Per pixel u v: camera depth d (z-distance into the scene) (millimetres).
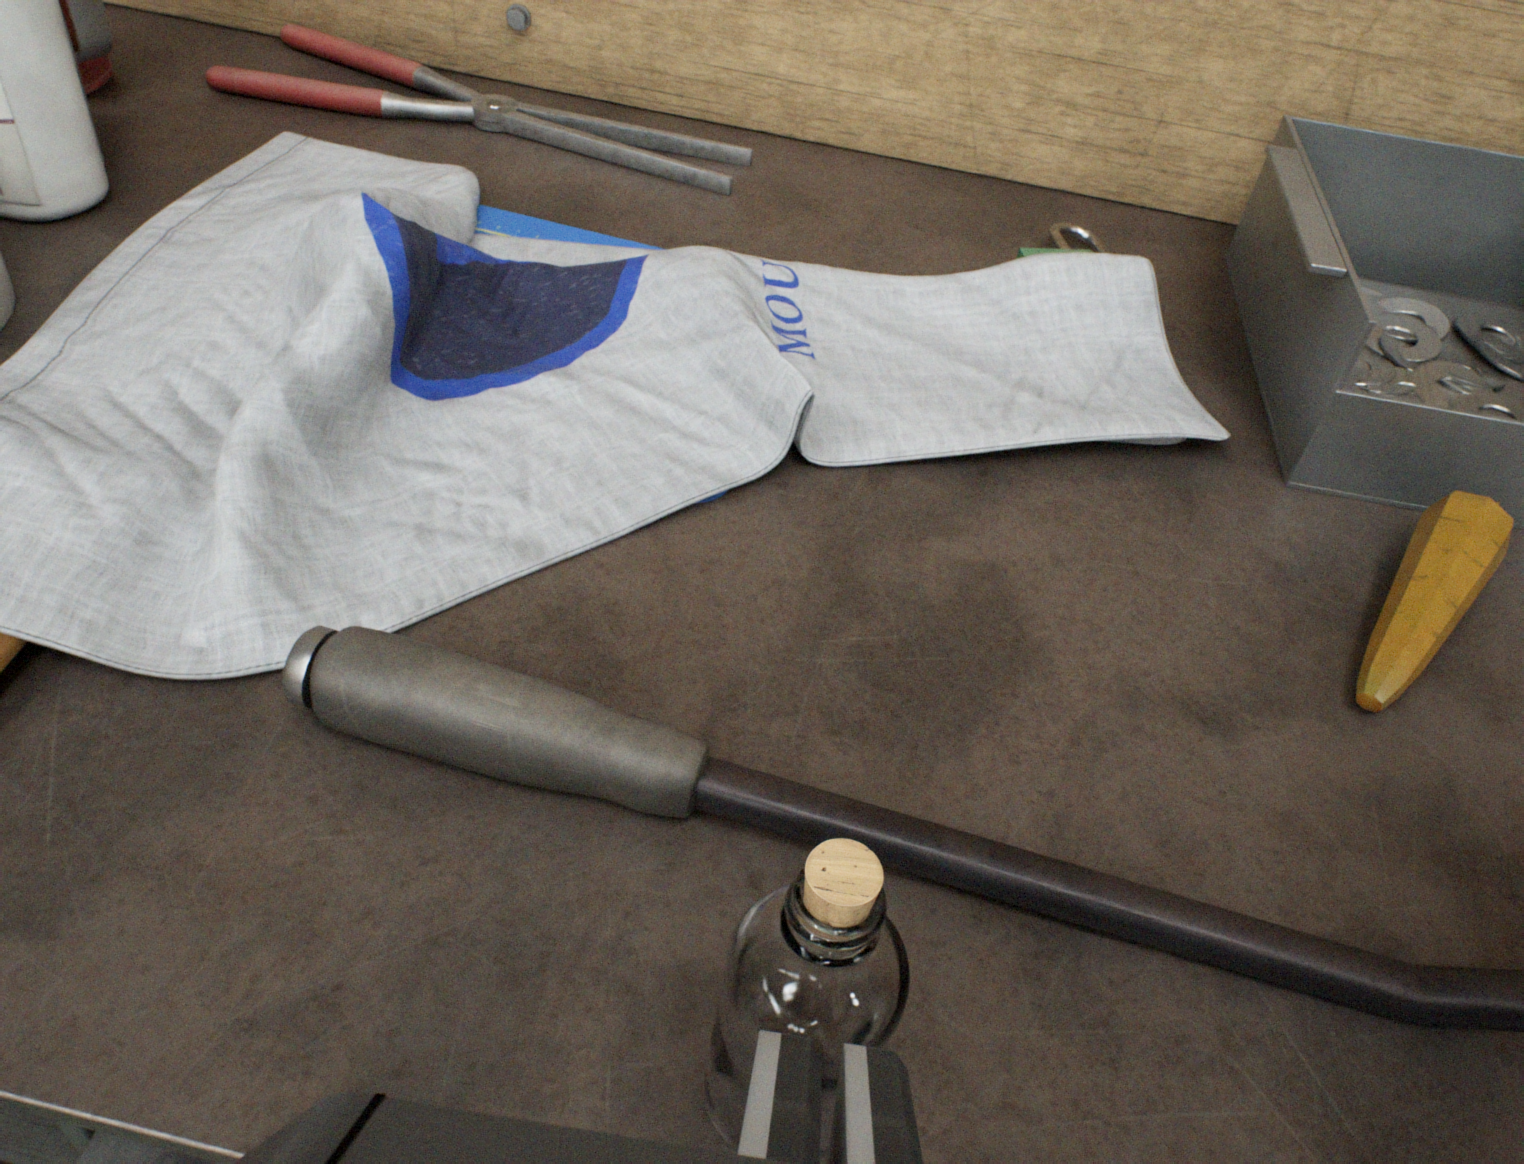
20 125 520
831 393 517
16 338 491
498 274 523
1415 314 621
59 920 316
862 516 471
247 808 346
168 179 597
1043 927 348
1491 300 659
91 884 324
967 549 464
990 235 654
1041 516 484
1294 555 484
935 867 344
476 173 638
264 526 399
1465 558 451
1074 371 551
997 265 602
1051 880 341
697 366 509
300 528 414
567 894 338
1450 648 455
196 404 470
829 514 470
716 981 324
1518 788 408
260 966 313
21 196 540
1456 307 636
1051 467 508
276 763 358
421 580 416
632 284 540
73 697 367
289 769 357
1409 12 608
